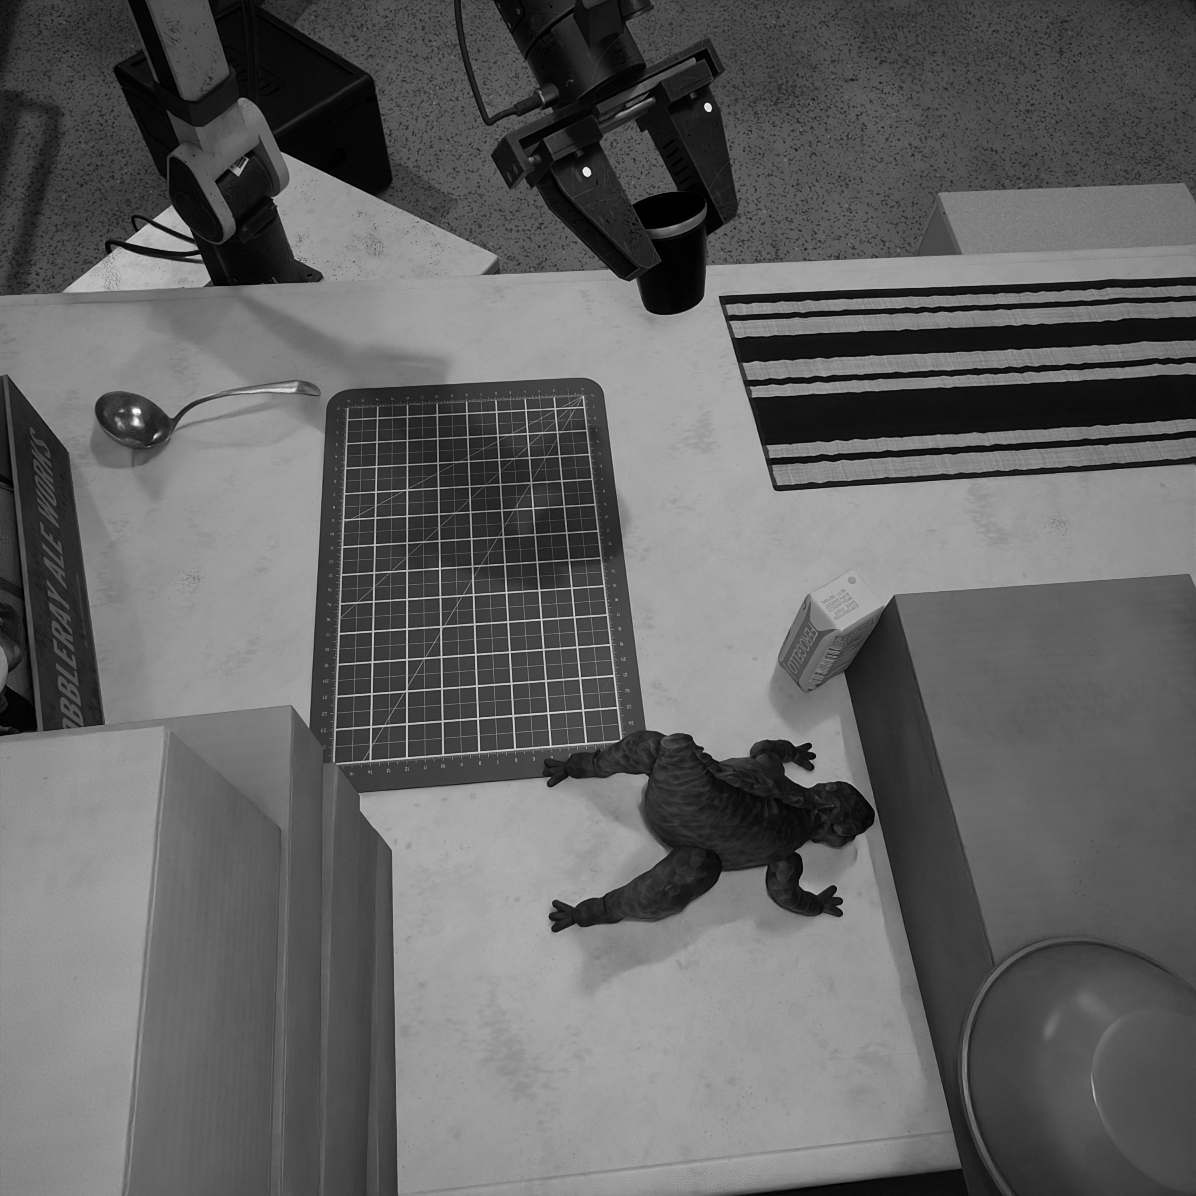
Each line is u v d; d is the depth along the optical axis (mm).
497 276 869
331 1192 388
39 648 580
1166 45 2344
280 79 1766
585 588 712
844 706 676
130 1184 223
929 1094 560
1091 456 790
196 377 799
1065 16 2389
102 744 269
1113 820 520
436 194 1995
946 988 546
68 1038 233
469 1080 555
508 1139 541
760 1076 561
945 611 579
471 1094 552
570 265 1908
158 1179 238
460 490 750
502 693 669
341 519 733
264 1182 319
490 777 639
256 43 819
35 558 619
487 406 791
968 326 856
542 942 593
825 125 2149
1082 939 484
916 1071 565
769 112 2164
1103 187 1874
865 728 652
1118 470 786
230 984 305
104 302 838
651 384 813
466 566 717
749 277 878
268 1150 327
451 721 658
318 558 716
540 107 502
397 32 2261
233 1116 296
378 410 786
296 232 987
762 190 2036
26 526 621
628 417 795
